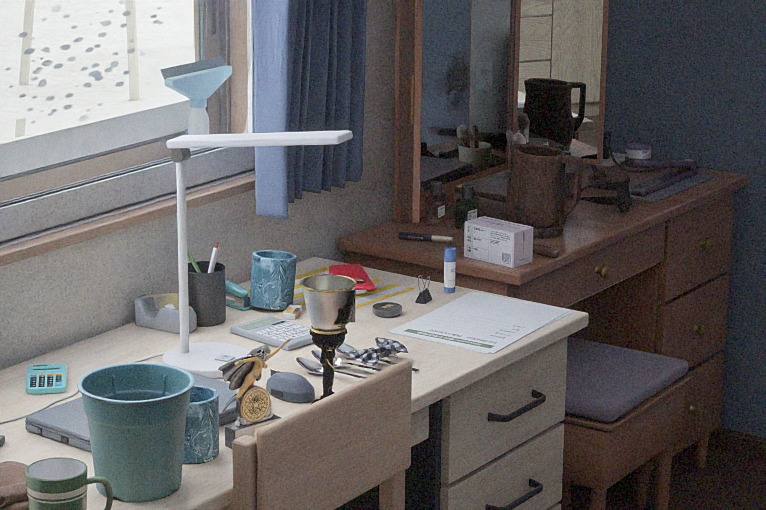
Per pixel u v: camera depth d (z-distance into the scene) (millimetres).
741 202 4697
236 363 2878
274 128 3520
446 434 3296
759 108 4615
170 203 3521
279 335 3384
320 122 3726
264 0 3488
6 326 3249
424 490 3334
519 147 4025
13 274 3242
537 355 3499
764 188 4654
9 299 3244
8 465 2748
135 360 3275
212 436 2846
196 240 3624
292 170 3675
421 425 3210
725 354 4815
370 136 4036
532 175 3955
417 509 3353
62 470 2604
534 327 3477
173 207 3520
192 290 3453
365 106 4004
